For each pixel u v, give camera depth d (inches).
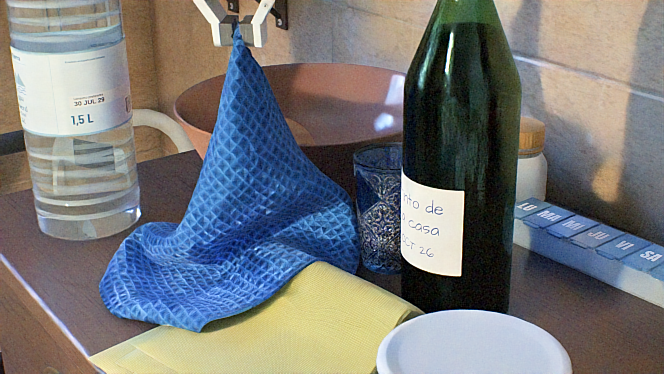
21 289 29.63
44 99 29.92
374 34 41.88
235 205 27.25
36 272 30.01
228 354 25.14
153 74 61.89
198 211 27.31
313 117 38.59
